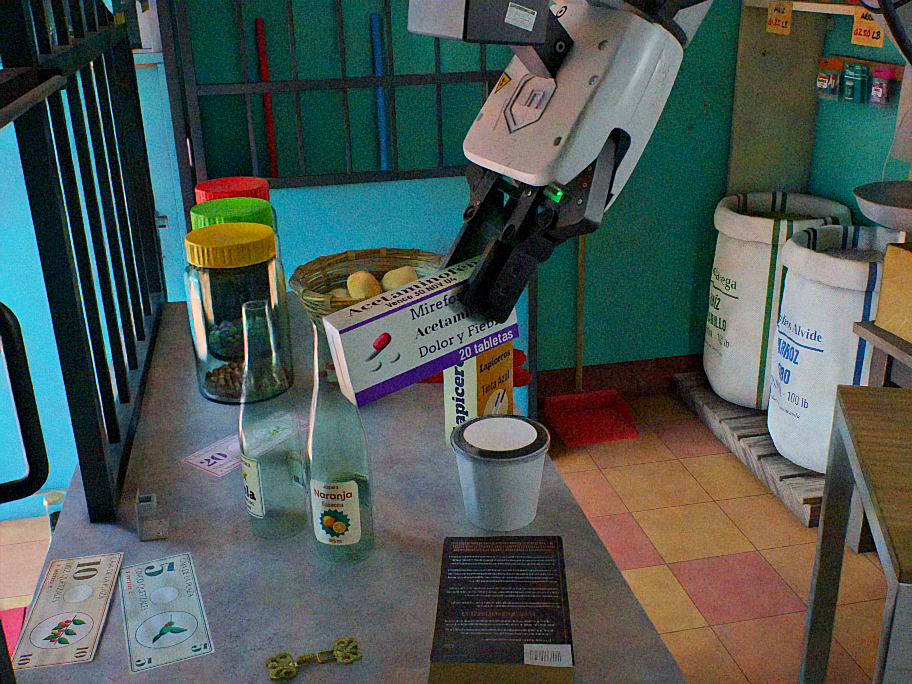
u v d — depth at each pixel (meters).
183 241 2.537
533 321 2.755
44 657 0.790
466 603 0.810
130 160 1.496
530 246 0.513
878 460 1.152
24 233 2.469
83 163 1.074
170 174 2.489
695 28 0.515
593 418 3.212
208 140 2.766
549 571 0.847
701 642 2.169
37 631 0.822
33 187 0.853
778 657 2.118
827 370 2.538
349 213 2.545
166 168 2.482
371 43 2.763
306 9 2.695
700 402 3.124
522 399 2.852
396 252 1.566
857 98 2.812
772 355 2.745
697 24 0.515
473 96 2.877
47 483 2.723
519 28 0.464
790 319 2.613
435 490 1.022
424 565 0.897
